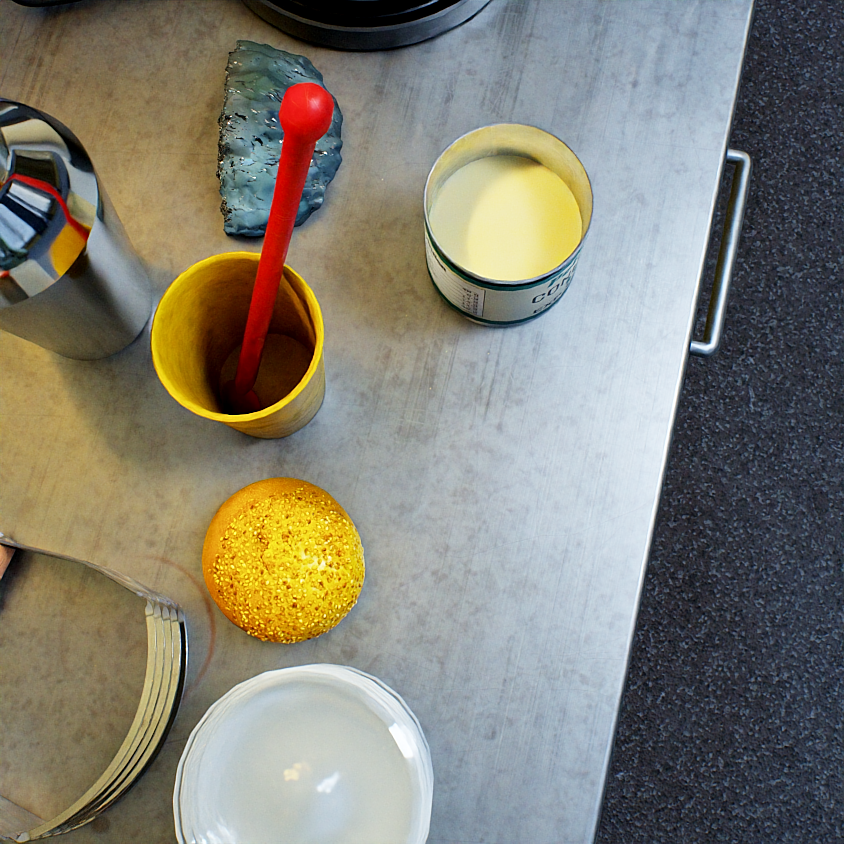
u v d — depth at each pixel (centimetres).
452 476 59.7
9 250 45.7
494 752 56.3
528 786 55.8
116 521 60.1
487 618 57.9
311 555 55.6
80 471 60.9
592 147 63.8
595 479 59.3
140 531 59.9
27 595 59.4
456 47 65.7
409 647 57.7
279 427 56.3
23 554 60.0
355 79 65.6
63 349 58.3
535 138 56.3
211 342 58.6
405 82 65.4
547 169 58.7
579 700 56.6
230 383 58.7
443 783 56.1
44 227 46.2
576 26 65.6
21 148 45.8
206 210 64.1
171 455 60.8
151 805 56.6
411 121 64.8
